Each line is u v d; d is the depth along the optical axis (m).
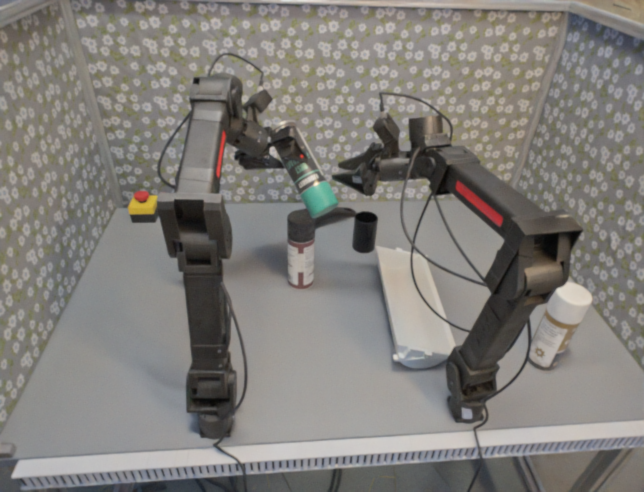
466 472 1.610
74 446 0.800
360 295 1.136
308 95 1.266
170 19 1.123
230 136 0.825
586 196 1.152
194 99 0.719
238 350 0.983
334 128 1.331
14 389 0.857
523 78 1.292
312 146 1.359
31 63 0.944
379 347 1.005
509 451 0.857
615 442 0.874
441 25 1.187
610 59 1.057
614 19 1.014
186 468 0.791
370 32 1.182
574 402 0.912
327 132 1.337
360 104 1.295
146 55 1.167
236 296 1.116
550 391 0.930
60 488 0.920
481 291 1.165
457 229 1.385
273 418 0.858
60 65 1.069
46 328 0.977
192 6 1.110
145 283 1.140
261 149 0.869
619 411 0.899
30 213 0.926
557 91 1.261
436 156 0.778
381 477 1.584
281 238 1.313
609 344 1.038
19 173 0.891
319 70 1.228
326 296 1.128
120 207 1.403
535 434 0.856
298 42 1.181
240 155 0.944
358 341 1.017
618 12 2.667
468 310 1.108
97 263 1.194
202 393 0.771
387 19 1.167
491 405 0.899
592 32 1.115
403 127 1.349
